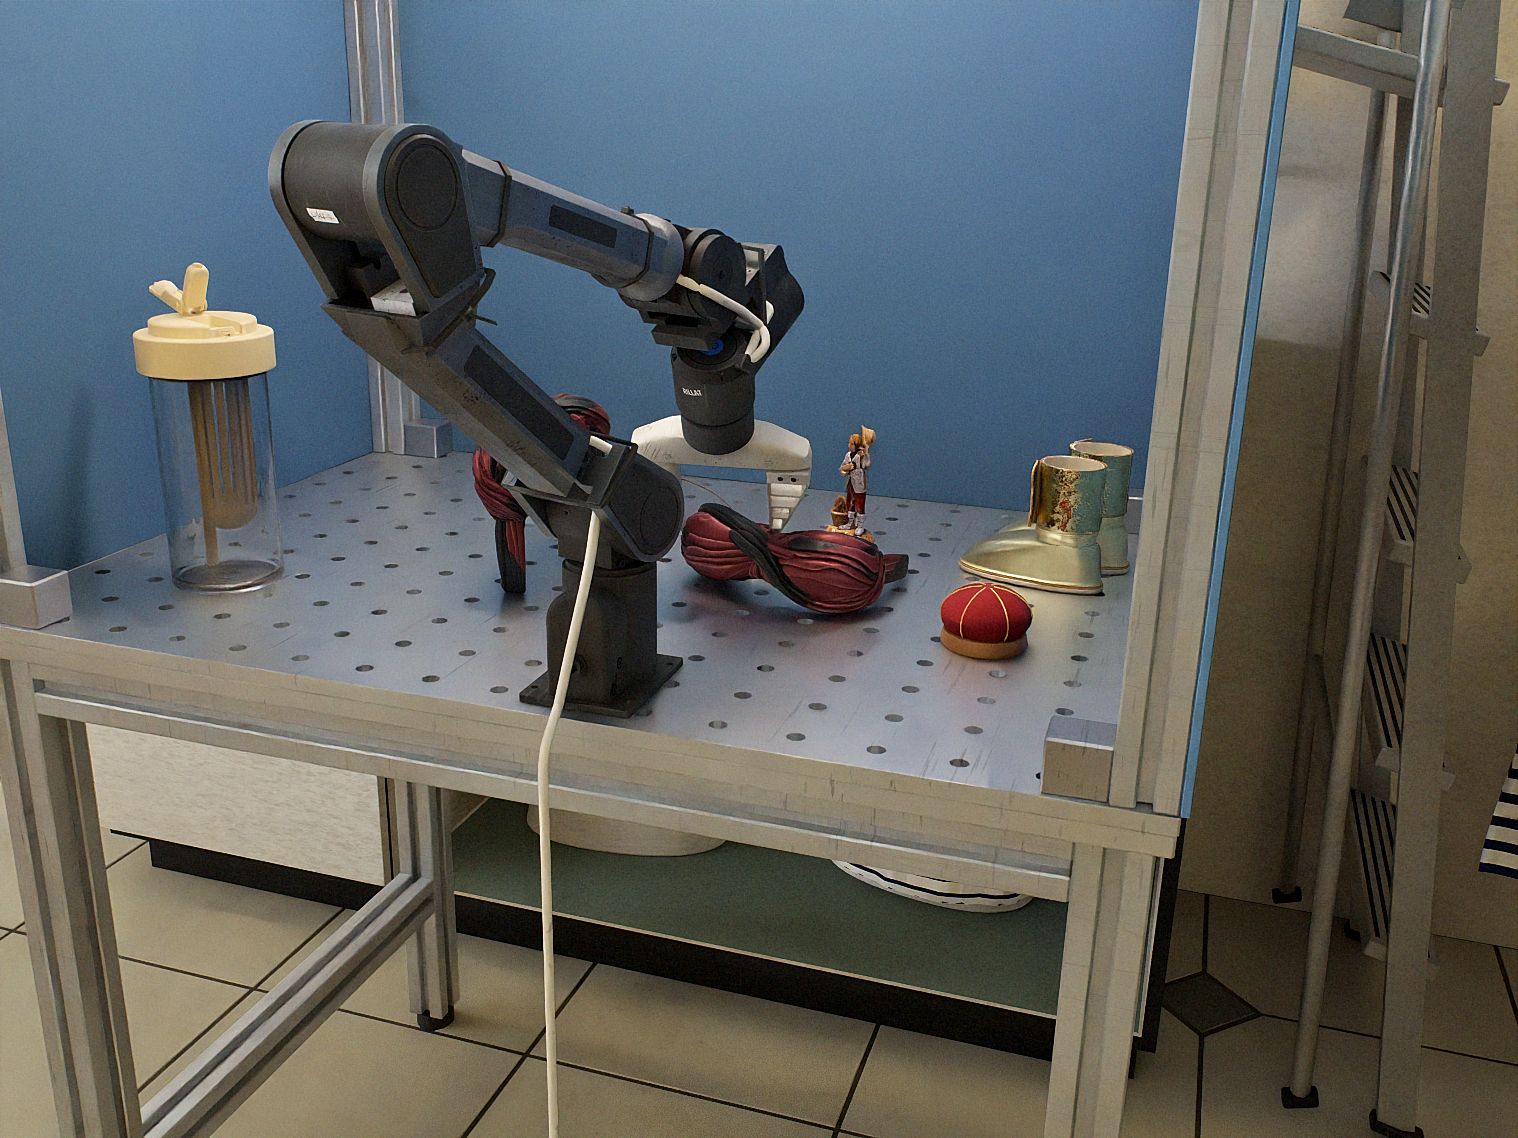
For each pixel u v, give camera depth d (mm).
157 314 1218
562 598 901
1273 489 1919
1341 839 1508
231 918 2001
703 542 1128
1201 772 2070
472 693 938
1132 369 1321
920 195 1334
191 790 1961
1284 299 1843
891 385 1398
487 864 1969
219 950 1925
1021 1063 1737
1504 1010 1864
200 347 1038
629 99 1394
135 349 1058
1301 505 1914
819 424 1433
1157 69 1238
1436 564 1414
